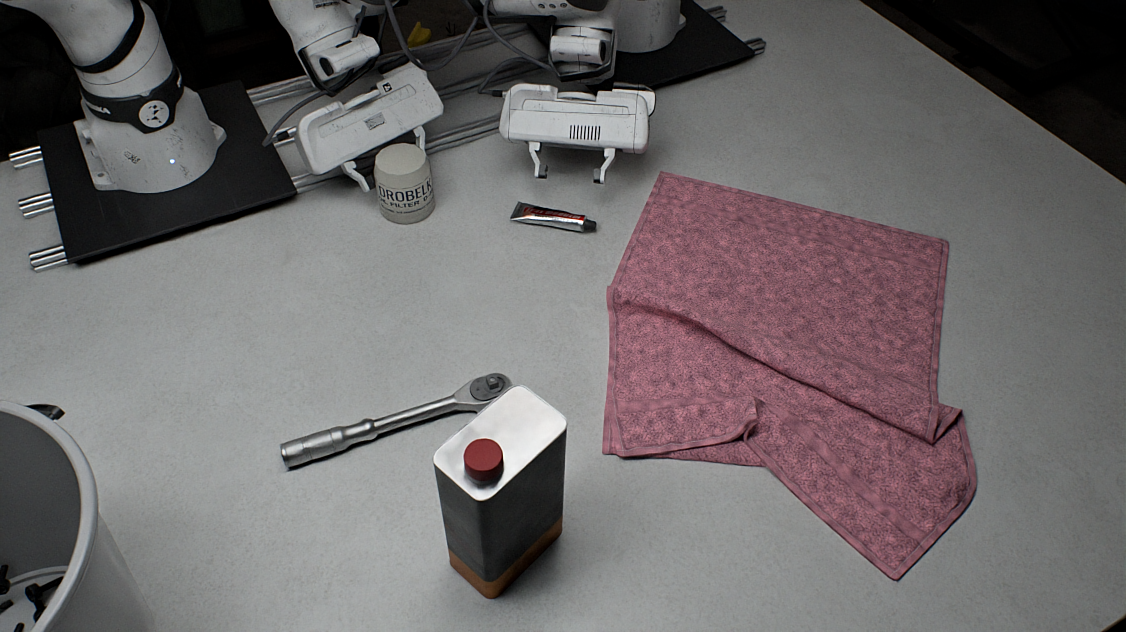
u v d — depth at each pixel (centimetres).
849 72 144.6
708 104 137.8
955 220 121.1
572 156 128.5
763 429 96.0
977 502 92.0
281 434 95.7
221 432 95.7
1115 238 119.4
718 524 89.7
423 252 114.7
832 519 89.9
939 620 83.5
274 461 93.4
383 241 115.9
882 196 124.1
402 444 95.2
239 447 94.5
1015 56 315.4
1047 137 134.1
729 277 112.3
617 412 96.5
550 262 114.0
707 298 109.8
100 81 105.9
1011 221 121.2
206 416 97.0
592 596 84.3
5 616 81.3
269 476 92.2
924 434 95.5
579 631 82.1
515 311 108.3
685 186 124.0
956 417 98.3
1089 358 105.3
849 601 84.6
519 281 111.6
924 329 107.2
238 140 125.1
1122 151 280.0
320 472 92.7
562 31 114.2
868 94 140.6
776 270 113.4
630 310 107.4
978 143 132.7
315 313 107.3
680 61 140.9
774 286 111.5
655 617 83.1
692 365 102.7
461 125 129.5
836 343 105.4
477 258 114.2
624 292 106.2
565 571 86.0
